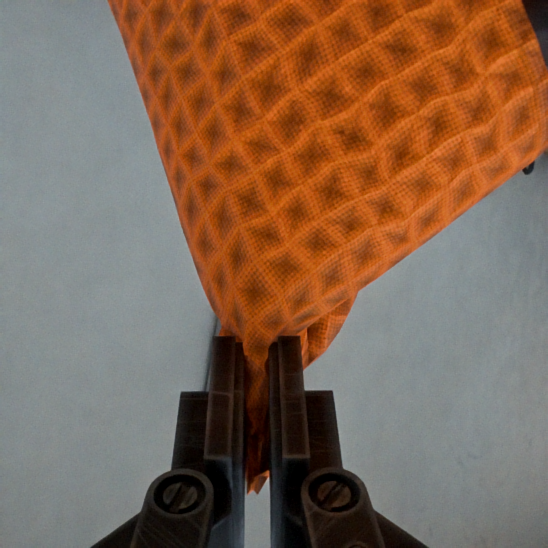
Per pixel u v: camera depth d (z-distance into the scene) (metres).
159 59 0.175
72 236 0.379
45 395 0.375
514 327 0.776
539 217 0.798
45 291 0.370
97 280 0.392
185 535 0.131
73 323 0.383
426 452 0.663
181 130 0.172
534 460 0.845
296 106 0.158
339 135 0.157
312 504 0.137
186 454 0.155
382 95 0.155
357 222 0.160
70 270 0.379
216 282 0.172
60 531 0.389
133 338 0.413
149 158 0.410
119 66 0.391
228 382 0.161
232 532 0.149
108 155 0.390
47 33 0.359
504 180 0.173
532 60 0.156
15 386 0.362
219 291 0.172
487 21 0.154
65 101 0.369
